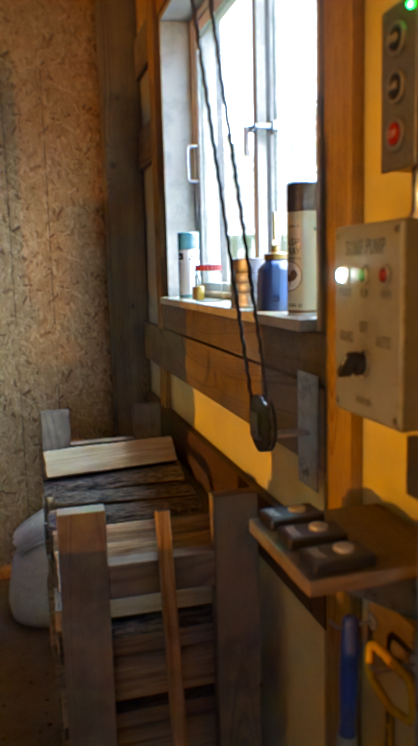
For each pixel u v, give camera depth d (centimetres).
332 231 106.6
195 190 229.2
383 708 104.9
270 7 167.3
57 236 273.7
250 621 140.6
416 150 76.5
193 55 222.6
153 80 228.2
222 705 141.4
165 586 130.9
